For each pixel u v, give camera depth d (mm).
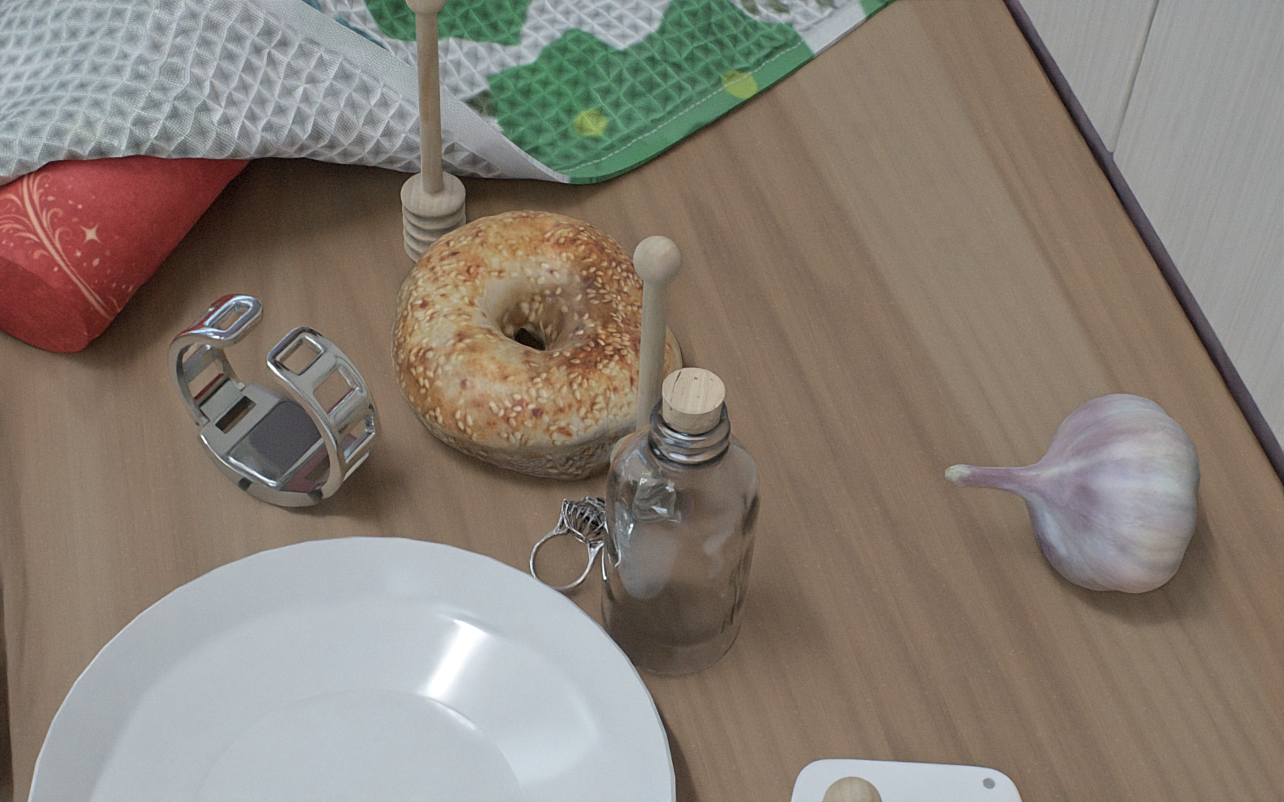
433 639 538
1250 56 582
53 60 604
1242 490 598
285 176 670
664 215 665
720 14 719
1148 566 540
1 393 602
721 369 621
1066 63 709
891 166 686
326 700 530
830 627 559
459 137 638
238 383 592
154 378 609
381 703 531
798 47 722
